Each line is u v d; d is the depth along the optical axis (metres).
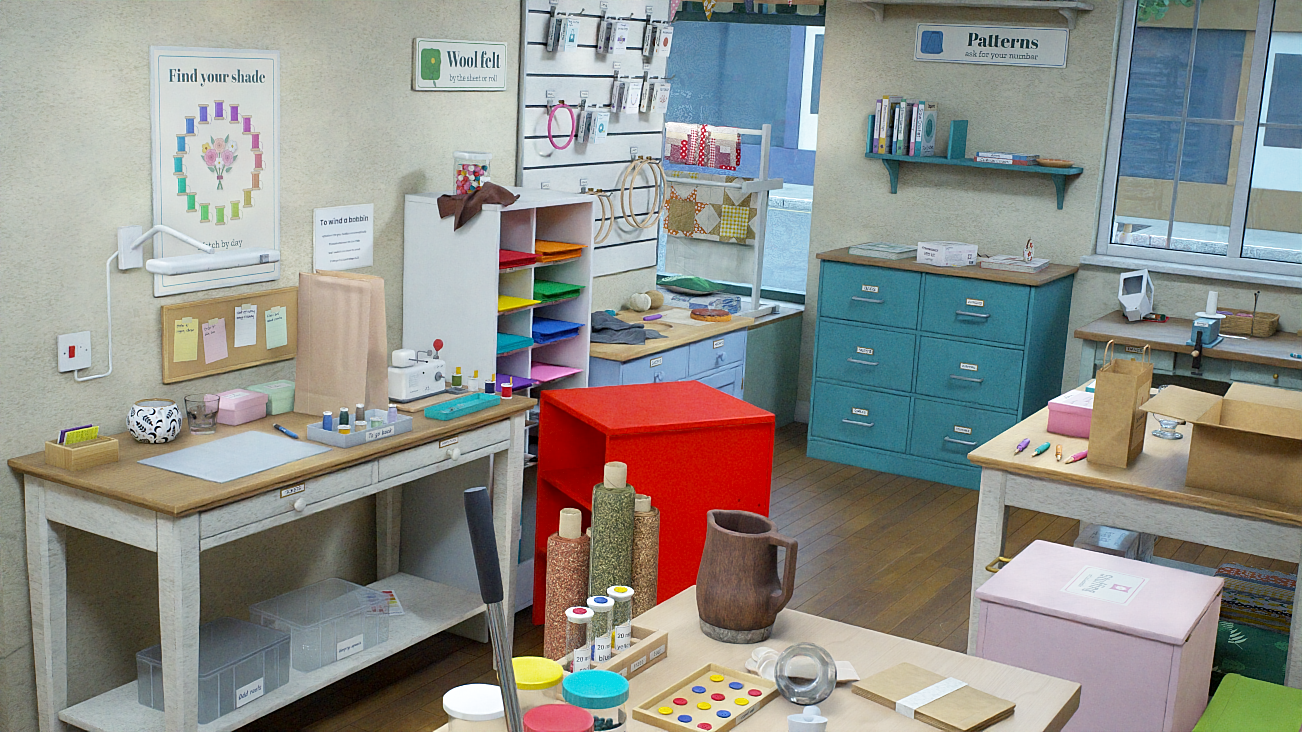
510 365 4.578
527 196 4.489
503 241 4.519
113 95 3.447
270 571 4.131
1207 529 3.634
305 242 4.056
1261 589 4.347
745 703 2.023
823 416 6.676
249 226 3.860
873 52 6.906
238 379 3.919
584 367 4.735
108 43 3.414
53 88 3.307
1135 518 3.721
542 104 4.874
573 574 2.420
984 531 3.927
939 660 2.220
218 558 3.954
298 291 3.824
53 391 3.427
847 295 6.525
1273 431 3.890
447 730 1.915
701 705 2.012
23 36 3.224
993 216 6.731
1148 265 6.358
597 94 5.142
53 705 3.453
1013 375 6.192
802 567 5.283
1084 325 6.057
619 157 5.324
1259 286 6.192
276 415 3.836
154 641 3.804
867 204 7.037
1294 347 5.798
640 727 1.951
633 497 2.371
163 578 3.155
